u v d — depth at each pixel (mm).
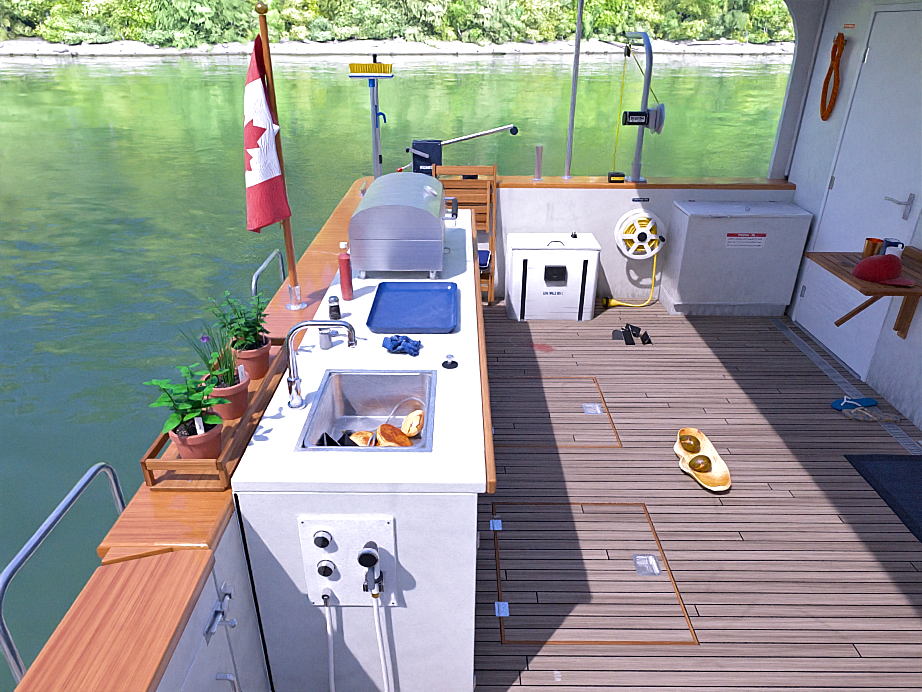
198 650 1240
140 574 1229
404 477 1420
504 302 4693
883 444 3099
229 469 1504
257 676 1615
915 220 3242
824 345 4065
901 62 3363
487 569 2366
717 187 4414
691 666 2009
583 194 4437
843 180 3865
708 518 2621
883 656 2045
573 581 2317
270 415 1645
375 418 1903
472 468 1451
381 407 1896
